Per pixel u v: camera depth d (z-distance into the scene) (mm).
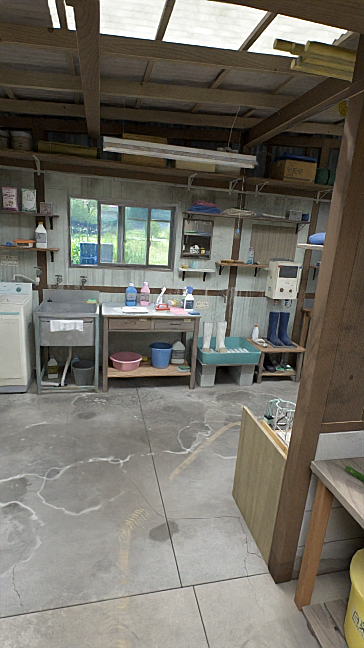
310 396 1386
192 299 3546
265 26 1843
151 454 2536
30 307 3373
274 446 1663
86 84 2035
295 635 1434
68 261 3522
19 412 2954
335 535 1641
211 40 2046
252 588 1614
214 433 2851
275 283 3882
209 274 3882
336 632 1419
